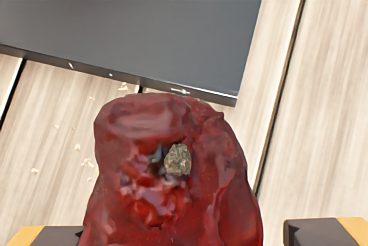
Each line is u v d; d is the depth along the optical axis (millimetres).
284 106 390
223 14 389
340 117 380
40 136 417
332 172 371
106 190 75
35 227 104
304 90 390
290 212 368
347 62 391
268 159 381
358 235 86
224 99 380
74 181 402
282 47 403
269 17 412
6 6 424
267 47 405
